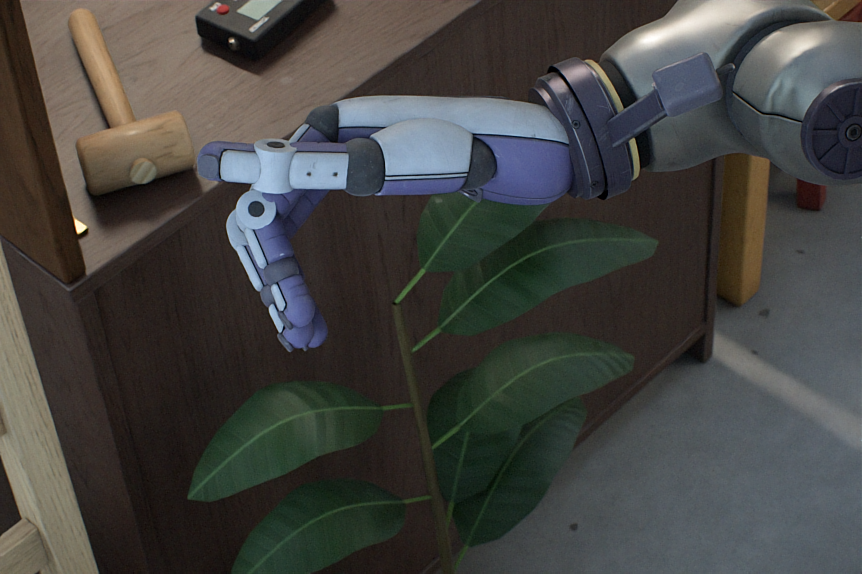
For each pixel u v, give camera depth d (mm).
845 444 2448
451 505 1839
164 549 1860
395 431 2069
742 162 2443
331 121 881
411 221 1903
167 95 1739
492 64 1877
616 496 2415
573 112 892
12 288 1345
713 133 902
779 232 2709
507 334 2145
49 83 1761
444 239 1621
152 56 1778
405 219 1894
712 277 2447
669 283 2376
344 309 1891
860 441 2450
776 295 2629
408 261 1933
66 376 1710
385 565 2192
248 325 1789
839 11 2363
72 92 1750
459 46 1823
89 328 1621
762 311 2611
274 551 1709
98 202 1649
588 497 2417
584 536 2377
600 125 889
